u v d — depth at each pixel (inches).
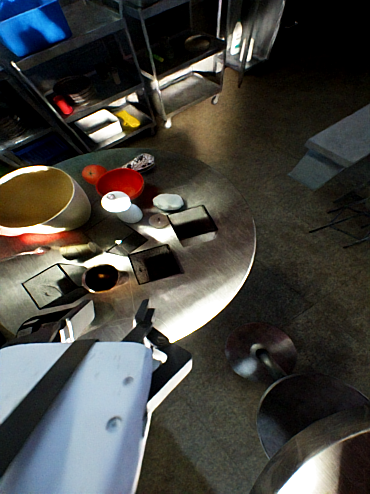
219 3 60.31
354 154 42.07
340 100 71.34
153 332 5.37
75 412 2.69
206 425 41.28
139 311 6.15
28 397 2.77
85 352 3.93
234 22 68.96
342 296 48.01
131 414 2.79
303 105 71.96
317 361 43.69
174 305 13.82
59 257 15.89
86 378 3.28
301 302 48.28
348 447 10.48
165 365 4.22
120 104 72.08
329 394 22.64
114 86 54.55
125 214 14.57
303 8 62.37
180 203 15.73
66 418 2.60
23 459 2.14
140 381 3.35
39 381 3.10
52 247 16.27
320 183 55.36
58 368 3.42
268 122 70.38
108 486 2.04
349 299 47.64
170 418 42.20
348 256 51.31
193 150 68.57
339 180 59.58
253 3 54.08
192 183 17.42
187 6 57.71
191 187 17.27
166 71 53.77
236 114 73.12
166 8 42.14
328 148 43.19
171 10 56.49
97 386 3.14
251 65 71.86
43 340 4.70
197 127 72.37
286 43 70.75
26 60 37.48
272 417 22.32
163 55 57.93
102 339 13.41
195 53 56.98
